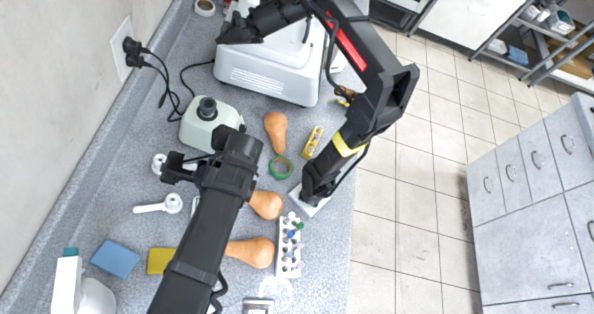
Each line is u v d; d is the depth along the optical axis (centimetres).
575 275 139.5
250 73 91.4
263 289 75.3
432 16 276.4
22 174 50.0
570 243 145.1
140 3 73.7
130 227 73.0
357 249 186.2
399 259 191.2
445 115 262.0
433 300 185.7
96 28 58.6
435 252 200.6
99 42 61.0
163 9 89.2
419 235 202.8
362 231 192.4
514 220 176.0
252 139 54.4
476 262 206.2
